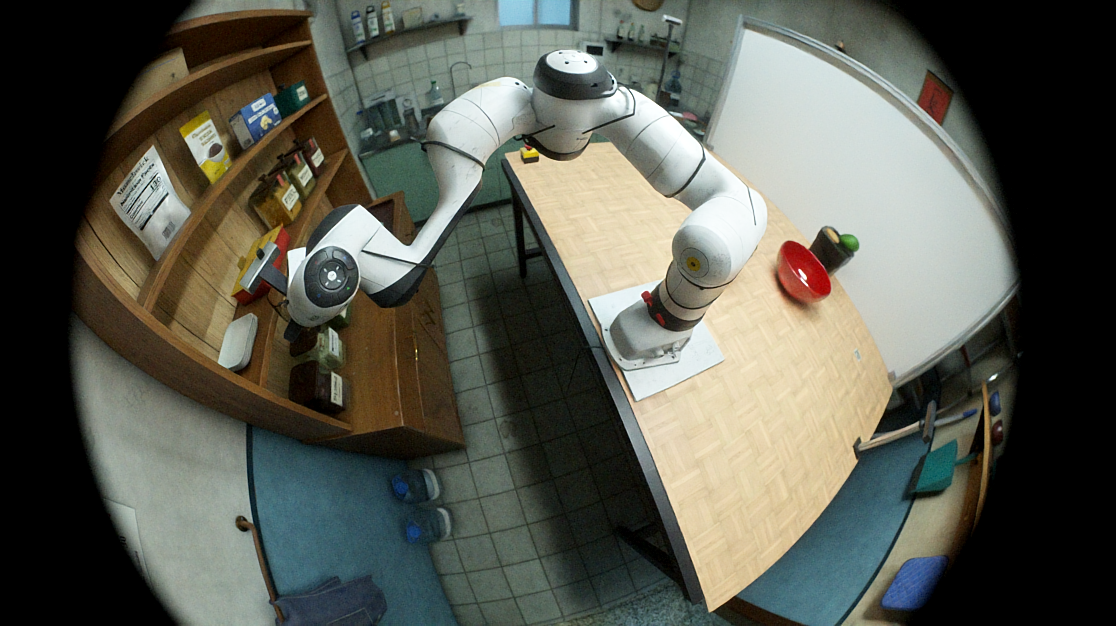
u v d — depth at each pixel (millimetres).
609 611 843
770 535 368
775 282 753
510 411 1430
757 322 668
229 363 318
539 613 850
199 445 204
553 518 1141
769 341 635
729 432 516
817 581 296
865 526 317
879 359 576
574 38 1450
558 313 1745
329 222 269
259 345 365
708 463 484
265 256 278
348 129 1212
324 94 583
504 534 1092
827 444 459
